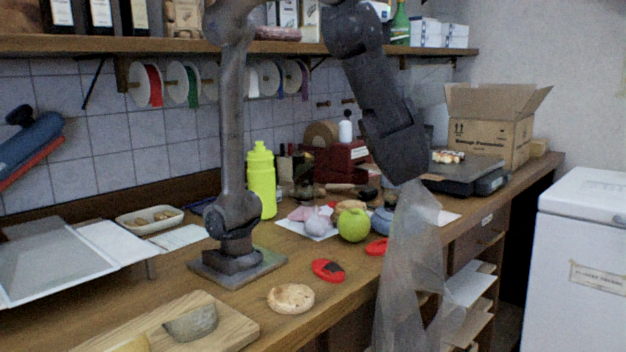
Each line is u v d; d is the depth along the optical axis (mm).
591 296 1303
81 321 664
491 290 1484
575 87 1726
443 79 2124
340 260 852
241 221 788
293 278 785
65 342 613
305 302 676
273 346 602
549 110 1812
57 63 930
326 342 732
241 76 732
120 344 551
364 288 760
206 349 564
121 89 901
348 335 764
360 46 578
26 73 890
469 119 1525
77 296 740
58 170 965
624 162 1659
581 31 1672
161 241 968
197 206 1173
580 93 1718
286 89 1290
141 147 1103
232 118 739
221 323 621
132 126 1077
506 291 2078
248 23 707
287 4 1309
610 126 1668
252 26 717
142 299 725
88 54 851
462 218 1064
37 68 903
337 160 1344
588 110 1710
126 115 1061
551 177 1829
